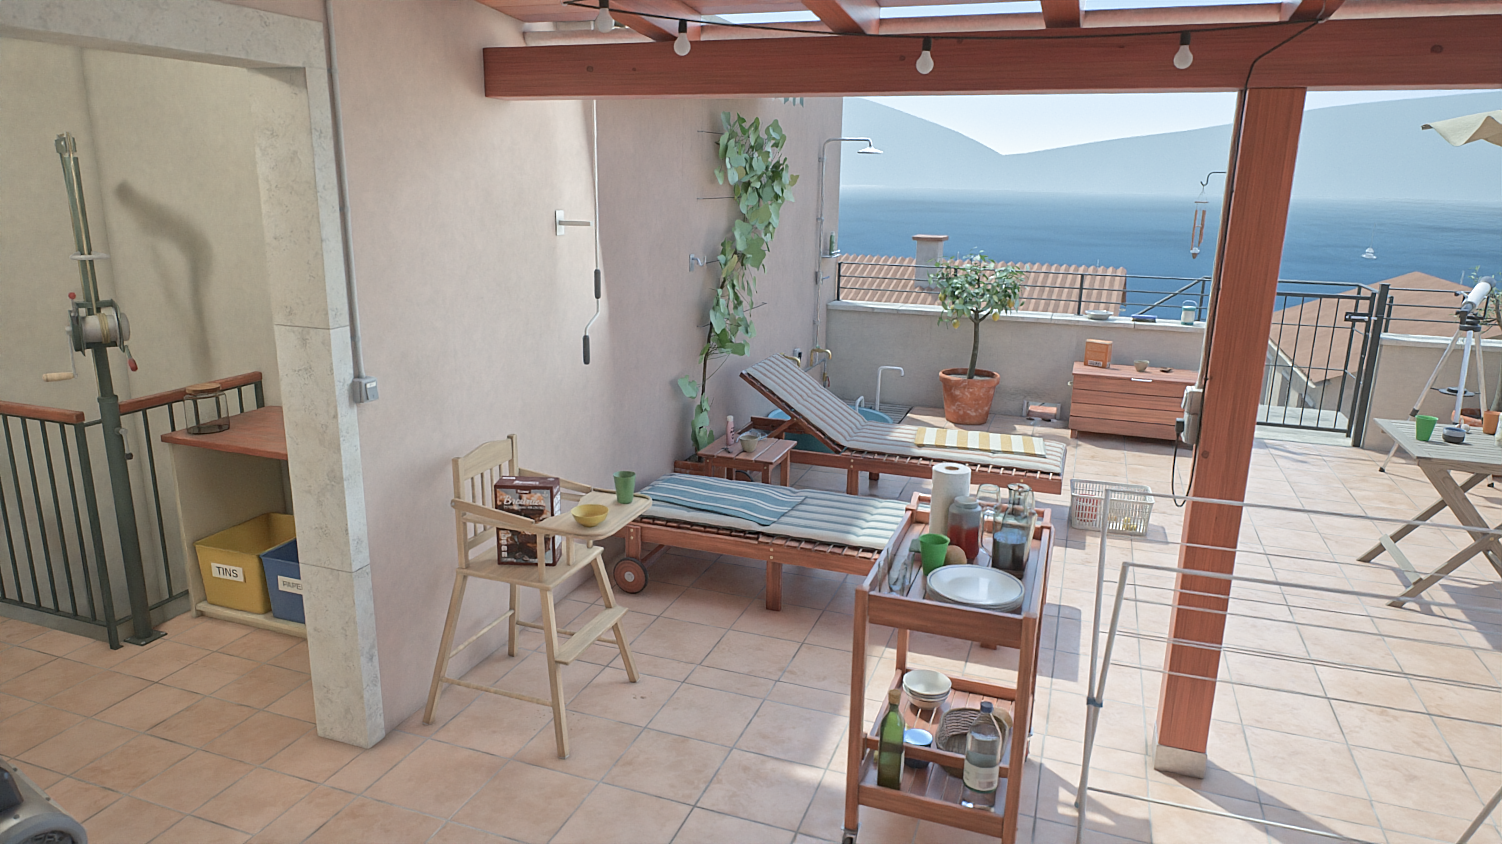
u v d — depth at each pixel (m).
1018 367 7.493
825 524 4.083
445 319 3.251
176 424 4.484
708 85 3.045
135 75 4.088
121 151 4.215
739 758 3.075
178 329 4.340
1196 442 2.798
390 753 3.071
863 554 3.895
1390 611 4.212
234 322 4.213
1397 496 5.769
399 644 3.193
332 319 2.756
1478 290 5.684
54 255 4.145
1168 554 4.814
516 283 3.629
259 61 2.455
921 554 2.630
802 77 2.937
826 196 7.569
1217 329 2.705
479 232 3.381
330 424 2.831
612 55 3.134
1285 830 2.776
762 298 6.349
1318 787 2.976
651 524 4.269
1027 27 2.940
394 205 2.962
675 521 4.229
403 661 3.222
